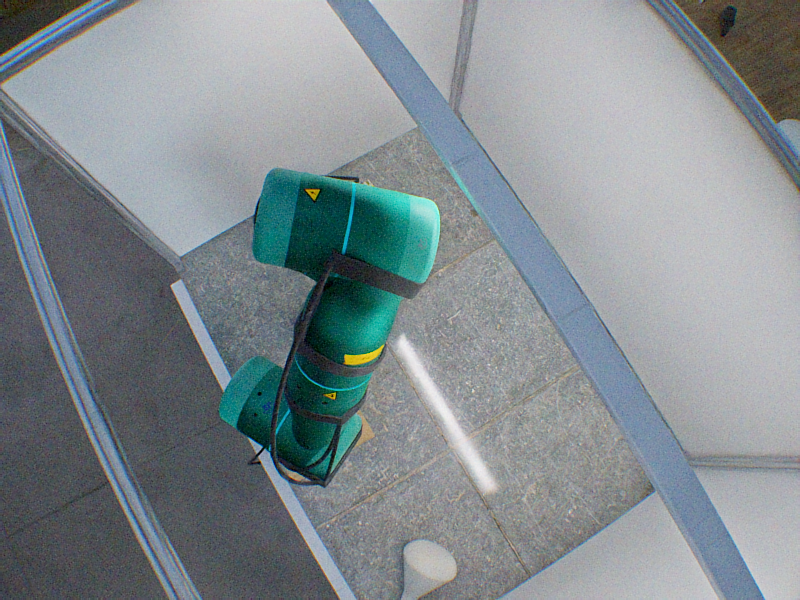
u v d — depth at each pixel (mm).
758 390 860
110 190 972
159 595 1914
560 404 1259
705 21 1485
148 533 479
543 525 1198
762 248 702
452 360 1283
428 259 569
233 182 1188
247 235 1352
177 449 2042
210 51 818
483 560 1181
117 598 1907
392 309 631
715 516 465
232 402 831
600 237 1112
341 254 550
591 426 1247
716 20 1488
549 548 1186
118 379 2101
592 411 1255
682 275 915
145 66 768
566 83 928
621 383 494
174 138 953
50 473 2013
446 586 1169
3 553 1932
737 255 758
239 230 1356
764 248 698
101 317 2158
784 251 664
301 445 812
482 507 1208
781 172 582
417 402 1262
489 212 531
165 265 2207
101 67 720
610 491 1213
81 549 1947
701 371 1005
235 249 1344
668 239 901
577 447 1237
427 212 572
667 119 749
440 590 1167
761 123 576
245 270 1332
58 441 2043
